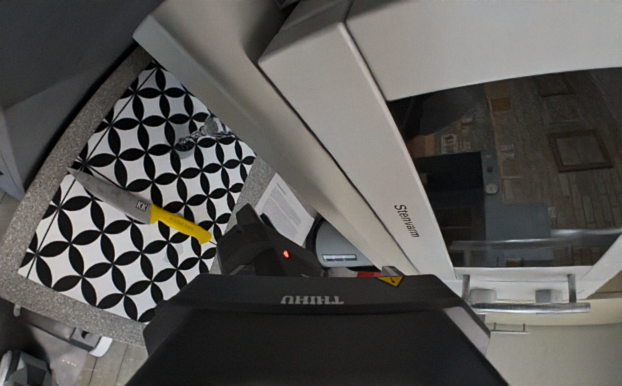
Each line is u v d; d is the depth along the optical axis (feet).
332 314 0.246
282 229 2.548
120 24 0.700
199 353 0.179
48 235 1.038
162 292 1.557
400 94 0.382
